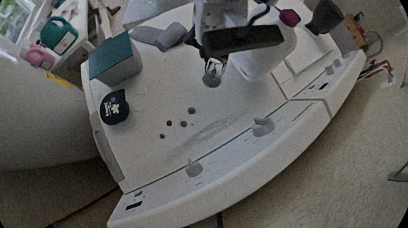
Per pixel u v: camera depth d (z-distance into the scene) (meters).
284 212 0.258
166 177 0.376
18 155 0.128
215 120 0.433
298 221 0.197
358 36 0.752
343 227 0.090
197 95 0.444
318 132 0.267
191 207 0.239
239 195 0.245
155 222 0.230
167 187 0.316
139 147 0.415
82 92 0.513
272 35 0.163
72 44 0.496
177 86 0.447
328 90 0.299
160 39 0.453
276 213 0.274
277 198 0.332
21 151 0.142
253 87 0.452
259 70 0.355
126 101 0.412
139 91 0.442
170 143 0.419
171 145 0.418
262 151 0.267
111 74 0.371
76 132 0.417
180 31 0.428
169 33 0.440
